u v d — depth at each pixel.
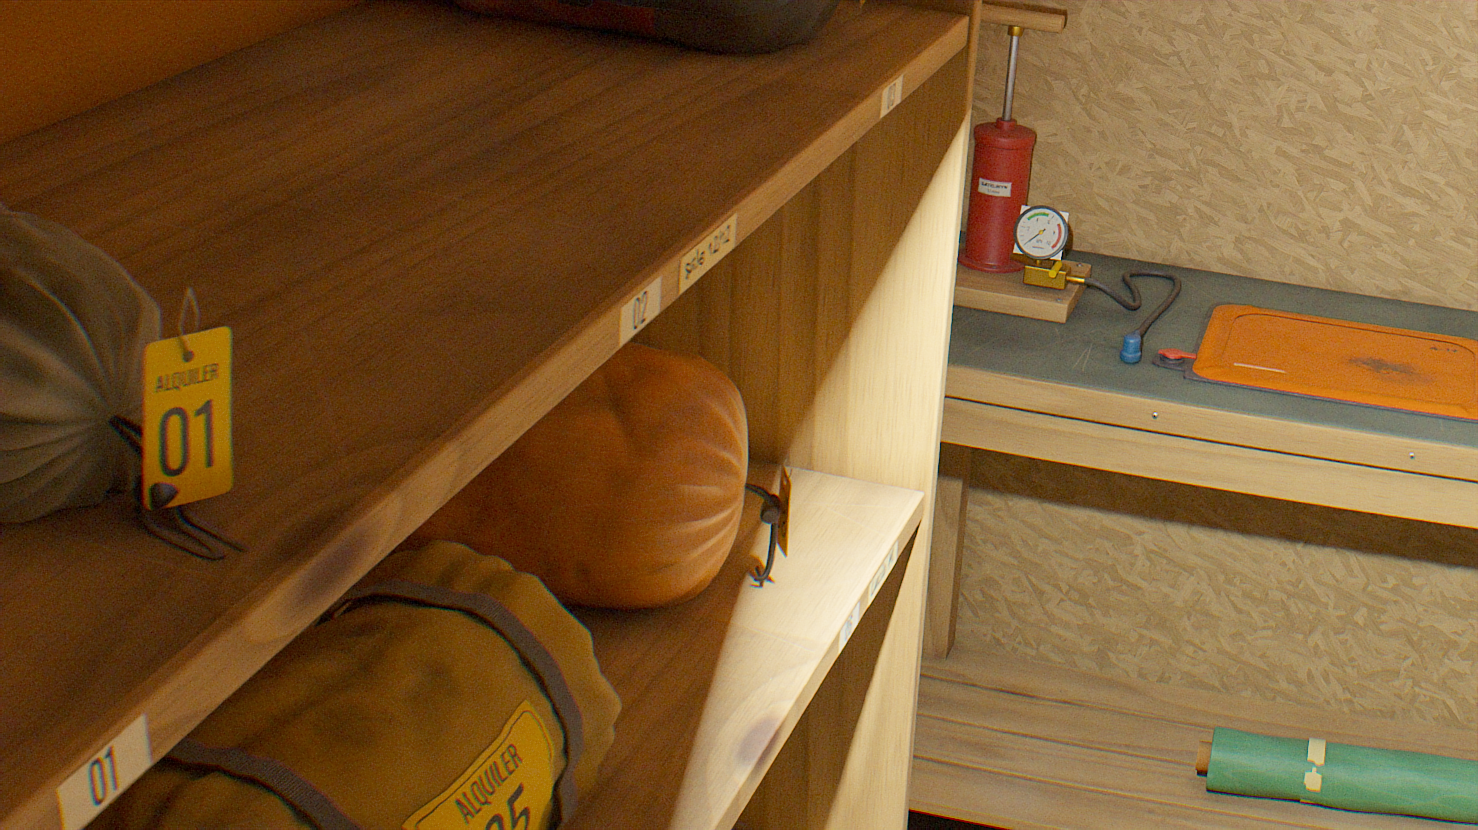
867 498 1.517
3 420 0.570
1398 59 3.099
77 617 0.539
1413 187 3.130
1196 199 3.181
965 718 3.115
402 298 0.823
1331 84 3.120
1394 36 3.094
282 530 0.617
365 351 0.765
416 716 0.927
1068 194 3.209
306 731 0.881
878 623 1.568
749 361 1.543
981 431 2.738
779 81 1.234
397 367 0.756
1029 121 3.197
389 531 0.656
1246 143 3.155
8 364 0.571
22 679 0.500
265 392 0.714
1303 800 2.957
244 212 0.891
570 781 1.045
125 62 1.031
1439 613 3.247
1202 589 3.296
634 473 1.242
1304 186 3.154
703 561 1.297
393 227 0.903
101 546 0.582
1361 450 2.636
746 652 1.274
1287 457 2.684
